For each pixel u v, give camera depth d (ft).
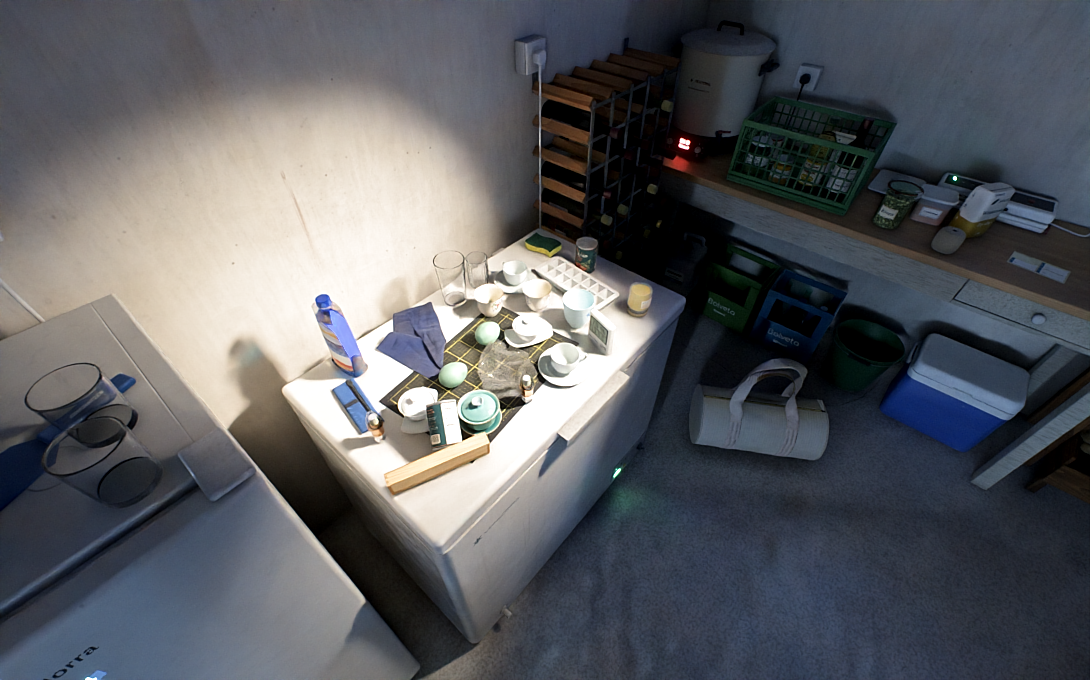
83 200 2.759
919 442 6.830
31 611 1.679
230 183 3.299
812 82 6.549
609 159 5.417
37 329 2.658
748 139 5.982
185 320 3.499
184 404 2.299
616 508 6.116
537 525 4.546
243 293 3.733
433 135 4.389
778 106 7.133
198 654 2.256
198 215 3.242
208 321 3.629
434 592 4.555
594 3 5.170
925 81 5.917
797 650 5.027
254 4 2.933
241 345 3.926
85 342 2.589
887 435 6.910
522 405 3.796
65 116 2.545
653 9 6.018
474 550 3.591
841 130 6.197
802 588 5.455
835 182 5.771
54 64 2.429
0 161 2.445
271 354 4.179
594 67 5.540
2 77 2.321
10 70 2.330
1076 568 5.623
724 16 6.963
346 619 3.171
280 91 3.266
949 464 6.583
